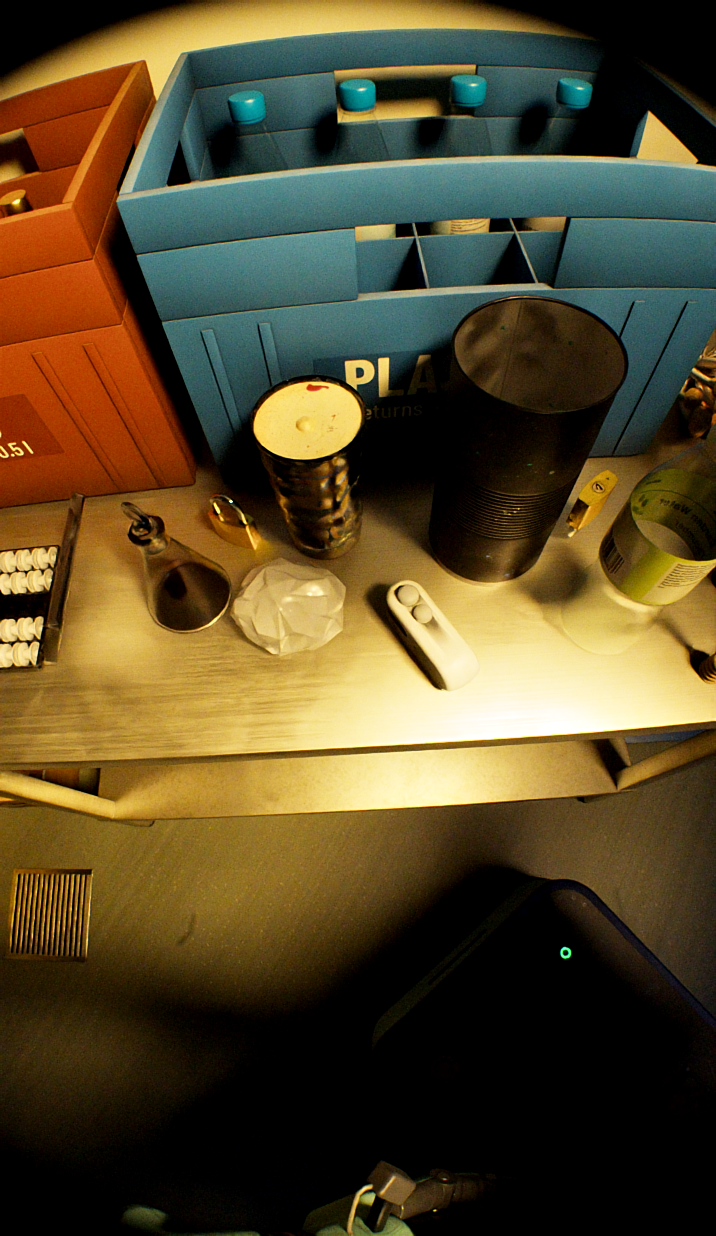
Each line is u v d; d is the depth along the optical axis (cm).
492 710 42.6
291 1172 94.9
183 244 31.7
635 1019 81.4
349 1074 102.3
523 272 48.8
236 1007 108.9
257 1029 106.9
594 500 42.5
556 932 88.2
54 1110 101.2
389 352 39.9
